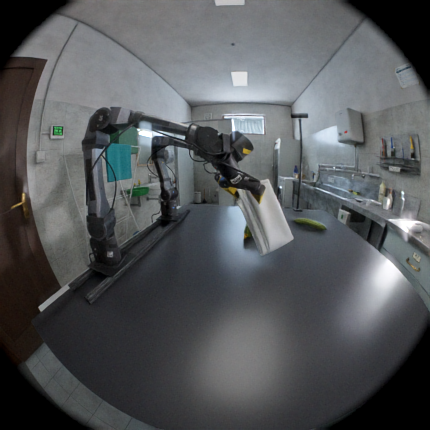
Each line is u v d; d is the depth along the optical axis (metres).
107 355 0.148
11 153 0.328
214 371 0.152
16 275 0.357
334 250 0.457
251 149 0.379
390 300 0.146
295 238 0.591
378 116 0.648
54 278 0.689
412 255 0.225
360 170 1.076
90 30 0.437
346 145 1.386
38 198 0.688
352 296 0.235
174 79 2.298
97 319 0.222
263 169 4.023
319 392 0.060
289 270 0.399
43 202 0.739
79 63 0.636
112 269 0.370
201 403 0.092
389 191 0.711
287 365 0.140
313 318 0.223
